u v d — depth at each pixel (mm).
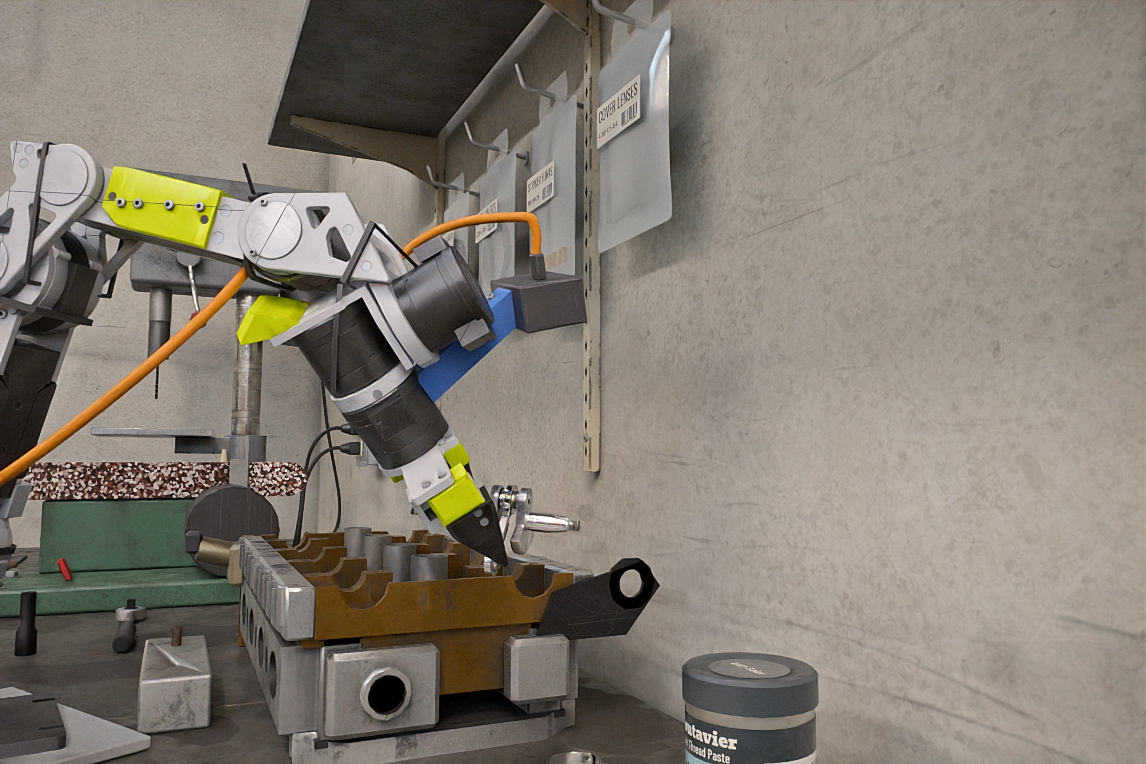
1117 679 375
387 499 1674
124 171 559
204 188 552
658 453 742
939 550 466
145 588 1148
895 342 501
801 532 569
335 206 535
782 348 595
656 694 728
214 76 2455
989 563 437
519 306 582
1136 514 371
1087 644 388
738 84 656
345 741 574
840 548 535
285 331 531
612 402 824
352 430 1688
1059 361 407
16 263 554
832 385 548
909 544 485
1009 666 424
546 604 634
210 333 2395
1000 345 436
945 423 466
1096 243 392
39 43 2276
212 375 2388
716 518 659
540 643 615
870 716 506
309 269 533
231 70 2476
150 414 2315
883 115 517
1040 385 415
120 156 2336
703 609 669
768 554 599
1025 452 421
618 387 814
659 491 738
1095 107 395
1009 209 435
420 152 1387
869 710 507
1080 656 391
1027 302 423
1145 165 373
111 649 910
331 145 1435
